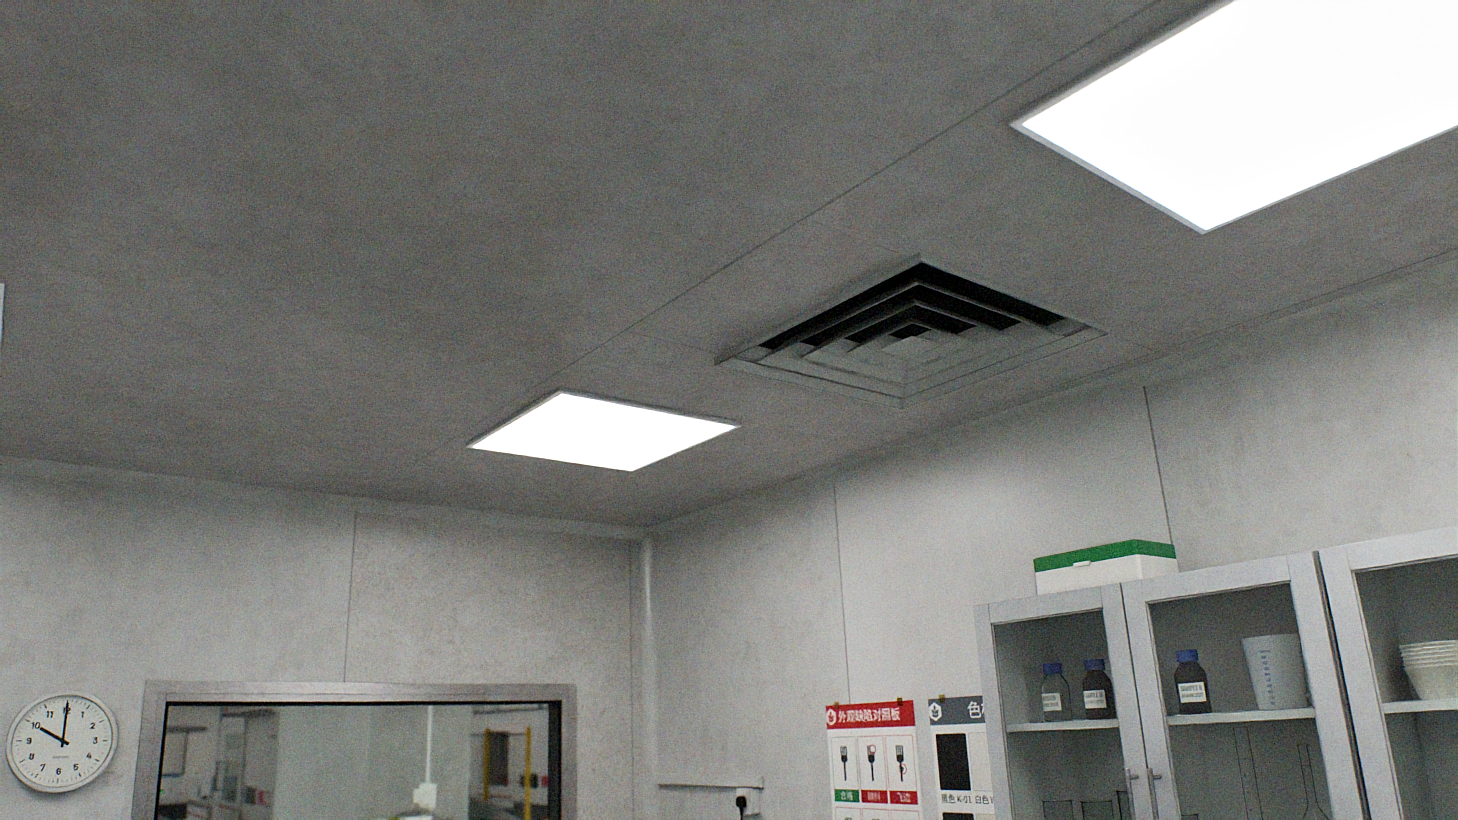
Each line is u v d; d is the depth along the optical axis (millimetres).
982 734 2746
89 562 2963
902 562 3104
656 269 1866
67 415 2527
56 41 1167
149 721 2941
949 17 1216
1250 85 1343
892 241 1794
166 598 3074
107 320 1968
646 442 2939
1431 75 1323
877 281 1916
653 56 1268
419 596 3602
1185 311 2164
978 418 2890
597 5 1172
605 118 1395
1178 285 2027
